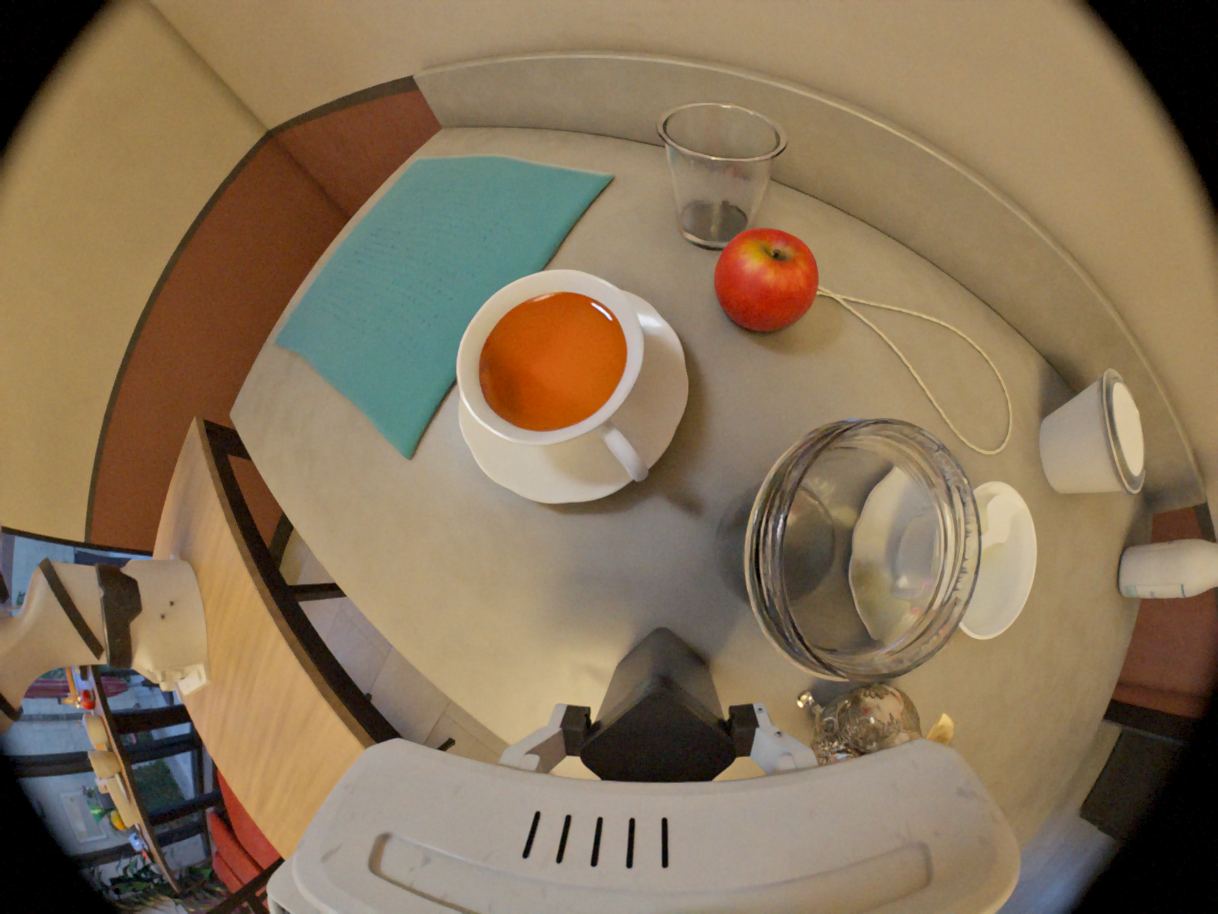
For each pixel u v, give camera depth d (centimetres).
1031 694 11.9
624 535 21.9
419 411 25.9
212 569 25.7
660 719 10.7
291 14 15.6
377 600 23.9
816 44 12.6
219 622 24.1
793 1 10.1
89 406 36.7
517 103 30.0
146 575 19.8
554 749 11.5
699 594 20.4
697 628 19.9
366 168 60.6
